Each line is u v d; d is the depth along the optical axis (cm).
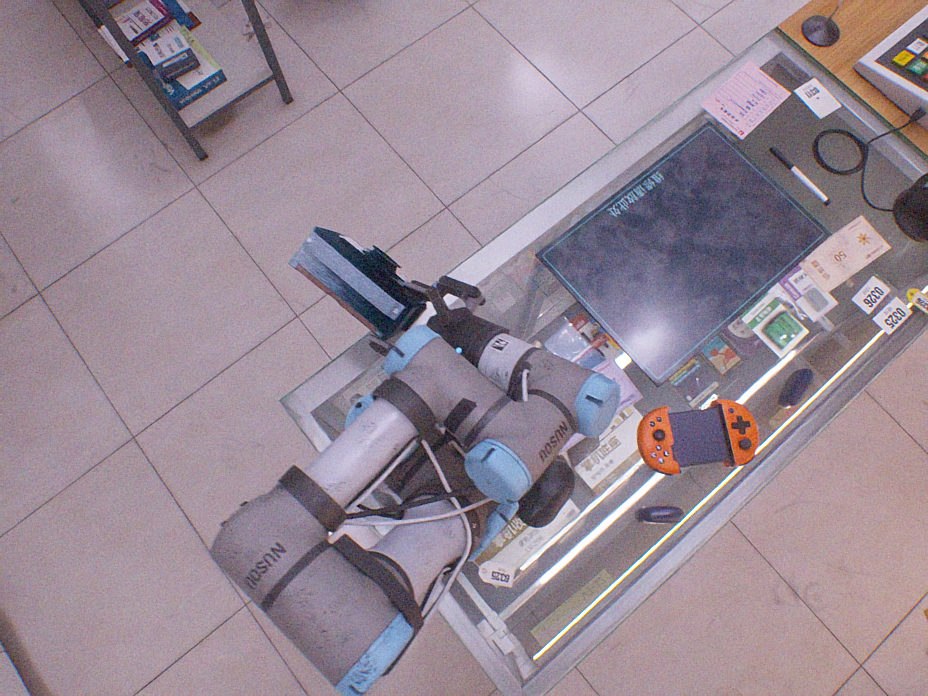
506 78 216.9
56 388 185.2
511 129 211.0
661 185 100.6
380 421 54.5
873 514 175.1
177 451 179.9
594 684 162.8
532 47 220.8
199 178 205.5
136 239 199.2
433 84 216.2
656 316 94.1
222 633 166.1
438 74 217.4
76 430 181.6
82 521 174.2
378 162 207.2
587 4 226.4
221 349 188.8
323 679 163.0
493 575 83.9
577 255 97.0
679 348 92.7
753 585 169.8
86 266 196.5
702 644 165.5
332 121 211.8
